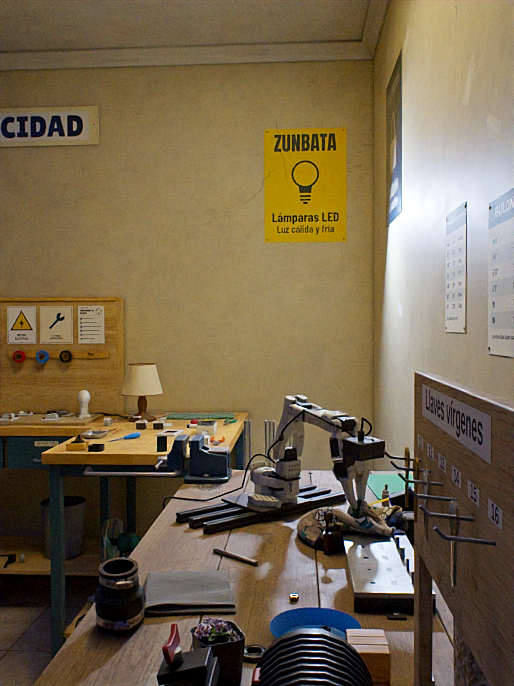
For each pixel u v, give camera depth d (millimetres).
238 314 3474
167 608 1000
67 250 3524
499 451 395
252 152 3448
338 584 1104
